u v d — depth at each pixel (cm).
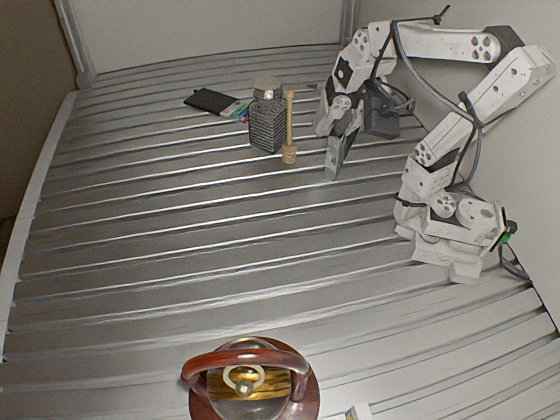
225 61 69.5
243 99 60.3
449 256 35.6
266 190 45.1
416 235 37.4
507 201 38.0
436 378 29.2
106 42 64.1
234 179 46.6
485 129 27.3
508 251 38.1
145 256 38.7
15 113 115.2
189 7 63.1
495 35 19.9
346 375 30.7
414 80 53.9
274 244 39.6
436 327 32.5
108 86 65.6
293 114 56.8
